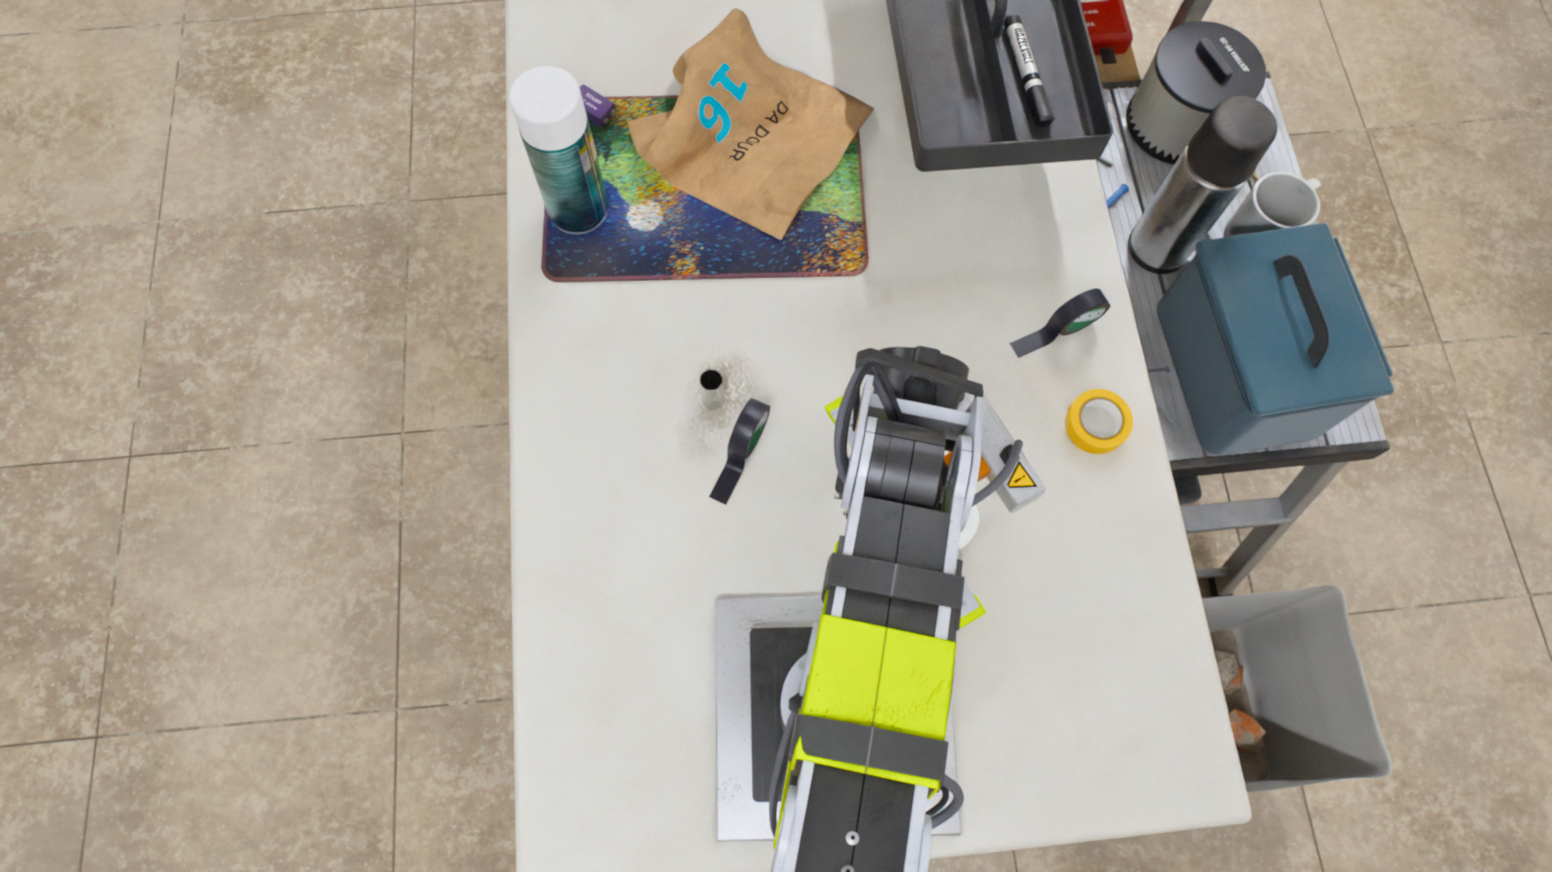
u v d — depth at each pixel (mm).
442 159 1945
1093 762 895
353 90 1998
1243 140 1067
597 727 901
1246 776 1575
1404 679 1628
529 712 905
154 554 1679
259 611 1649
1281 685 1522
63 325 1819
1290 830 1549
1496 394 1800
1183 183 1155
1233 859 1534
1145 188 1355
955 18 1060
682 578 948
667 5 1175
